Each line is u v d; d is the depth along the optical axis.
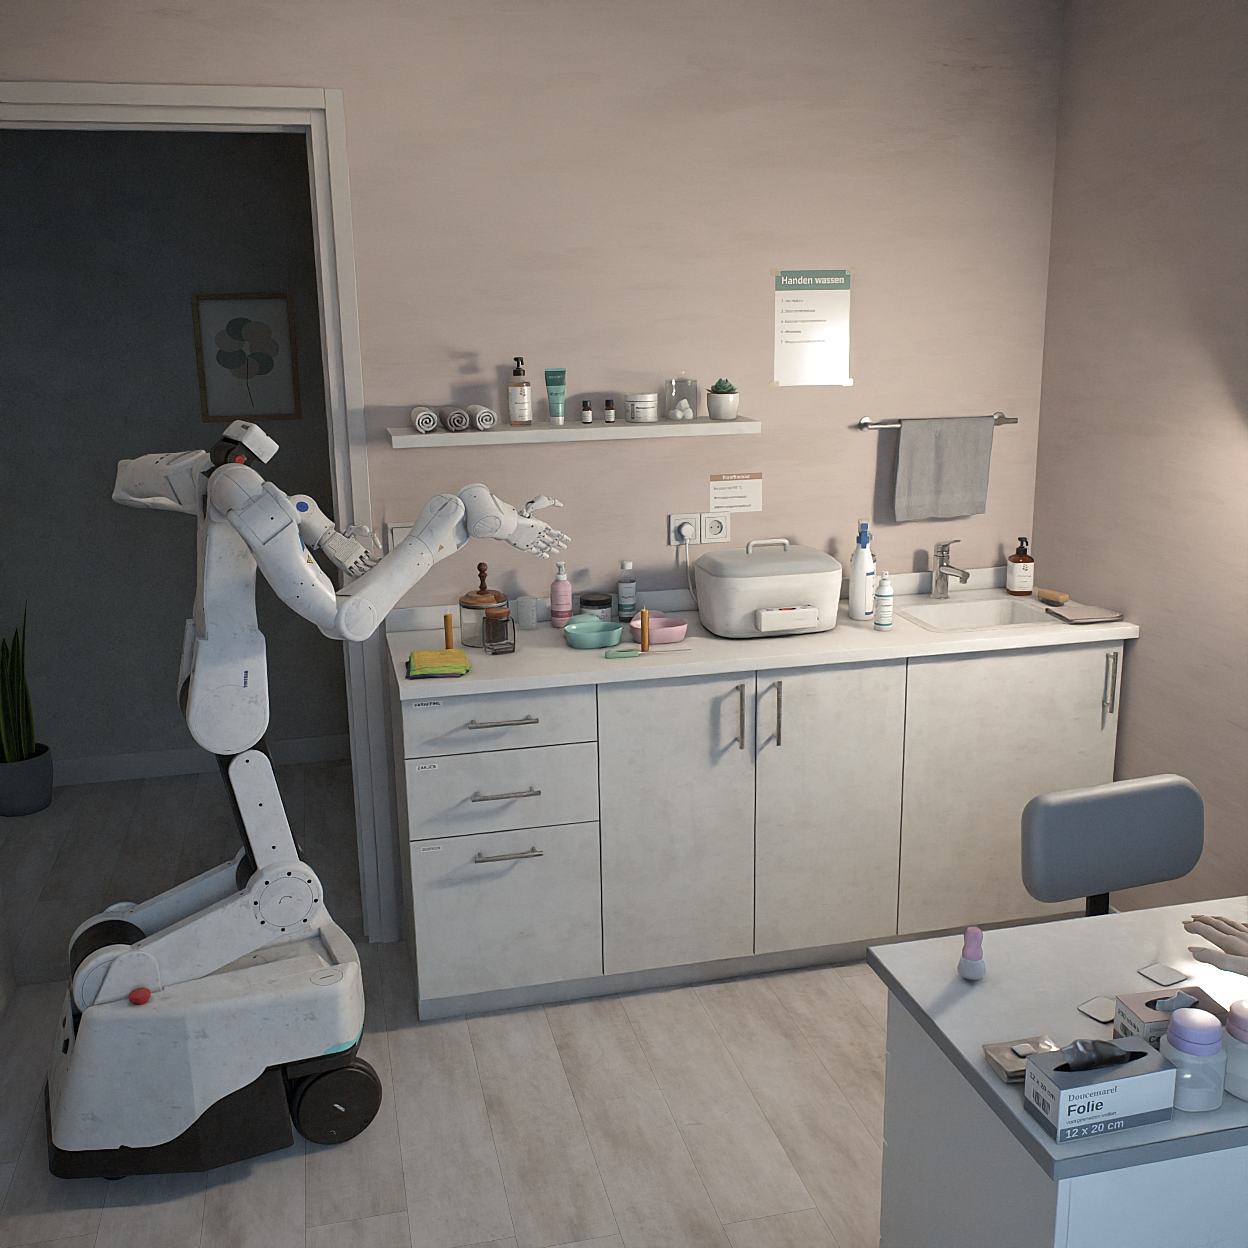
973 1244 1.698
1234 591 2.950
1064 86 3.452
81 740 4.782
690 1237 2.446
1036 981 1.813
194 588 4.749
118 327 4.486
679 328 3.385
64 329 4.448
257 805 2.680
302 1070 2.626
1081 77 3.376
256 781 2.668
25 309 4.405
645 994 3.296
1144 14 3.113
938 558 3.601
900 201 3.444
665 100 3.242
